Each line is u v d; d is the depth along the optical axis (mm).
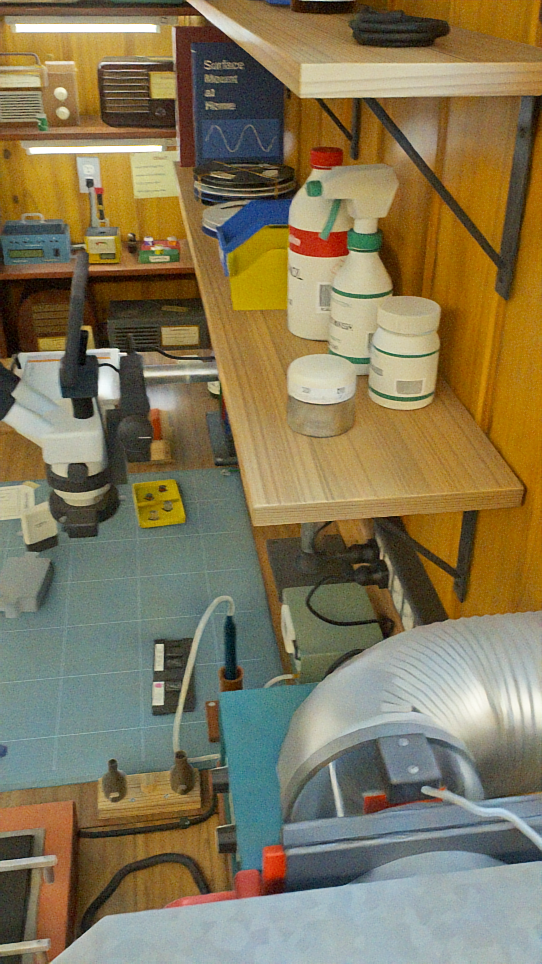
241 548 1386
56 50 2871
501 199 758
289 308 1016
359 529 1290
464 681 477
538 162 684
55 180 3072
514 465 769
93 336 3068
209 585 1305
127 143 2719
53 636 1205
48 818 874
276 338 1018
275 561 1343
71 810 883
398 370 838
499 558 818
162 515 1457
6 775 1003
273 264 1071
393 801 397
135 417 1127
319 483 744
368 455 785
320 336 1006
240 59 1586
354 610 1141
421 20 639
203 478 1567
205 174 1525
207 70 1586
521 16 696
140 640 1200
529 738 477
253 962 331
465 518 880
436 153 917
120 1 2593
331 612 1137
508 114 732
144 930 341
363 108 1191
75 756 1028
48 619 1236
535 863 368
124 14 2535
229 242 1287
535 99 668
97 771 1009
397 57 587
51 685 1126
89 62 2902
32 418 1110
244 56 1585
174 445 1676
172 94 2718
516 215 713
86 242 2909
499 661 488
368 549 1110
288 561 1343
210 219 1371
